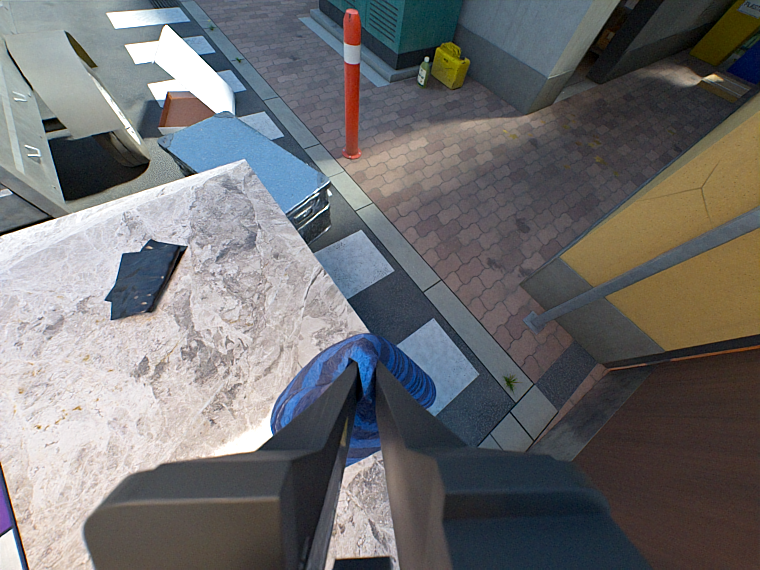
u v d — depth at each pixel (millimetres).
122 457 381
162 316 483
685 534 505
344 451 87
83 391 413
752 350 845
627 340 1162
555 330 1406
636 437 805
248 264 556
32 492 353
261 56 2417
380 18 2303
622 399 1024
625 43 2718
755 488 504
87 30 2271
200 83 1697
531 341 1357
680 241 868
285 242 594
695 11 3113
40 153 834
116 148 1348
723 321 878
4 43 1093
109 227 558
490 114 2413
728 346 899
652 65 3557
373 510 386
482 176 1962
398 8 2111
